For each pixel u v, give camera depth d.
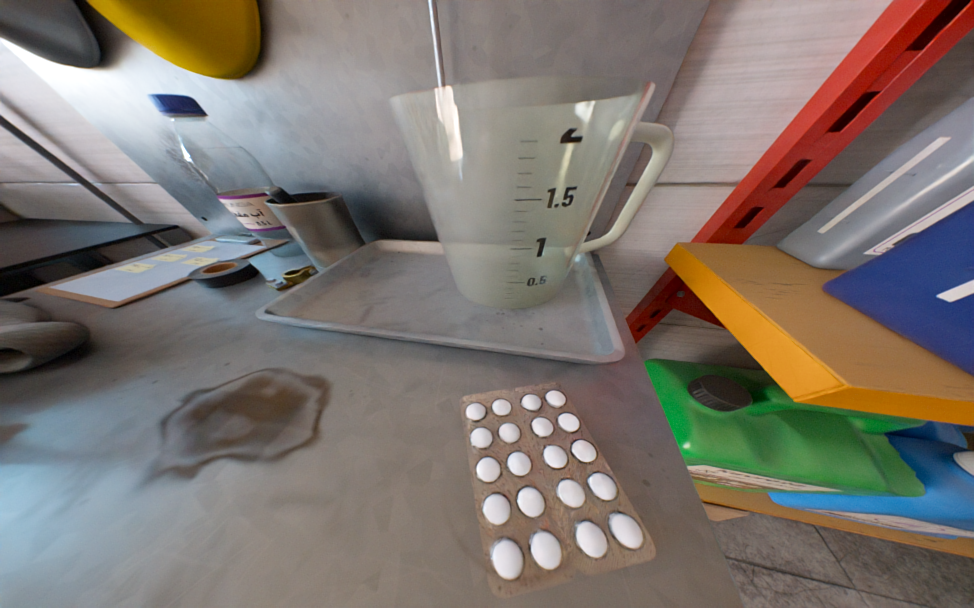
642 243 0.317
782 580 0.496
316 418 0.147
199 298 0.267
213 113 0.275
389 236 0.376
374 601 0.088
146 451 0.134
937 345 0.128
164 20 0.190
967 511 0.257
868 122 0.178
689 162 0.237
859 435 0.285
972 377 0.121
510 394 0.157
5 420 0.152
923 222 0.171
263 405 0.155
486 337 0.199
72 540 0.104
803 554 0.525
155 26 0.194
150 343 0.208
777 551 0.530
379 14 0.190
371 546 0.100
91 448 0.136
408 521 0.106
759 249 0.255
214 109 0.271
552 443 0.131
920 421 0.250
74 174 0.391
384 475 0.121
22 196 0.485
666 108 0.209
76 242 0.387
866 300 0.157
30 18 0.210
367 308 0.238
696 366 0.376
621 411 0.146
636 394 0.155
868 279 0.158
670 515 0.106
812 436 0.281
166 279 0.299
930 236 0.137
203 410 0.153
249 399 0.159
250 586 0.092
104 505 0.114
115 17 0.197
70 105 0.310
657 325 0.442
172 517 0.110
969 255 0.124
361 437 0.137
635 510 0.107
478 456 0.127
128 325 0.229
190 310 0.248
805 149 0.196
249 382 0.170
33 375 0.181
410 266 0.313
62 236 0.416
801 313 0.166
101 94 0.281
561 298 0.243
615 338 0.169
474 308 0.233
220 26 0.197
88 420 0.150
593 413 0.145
